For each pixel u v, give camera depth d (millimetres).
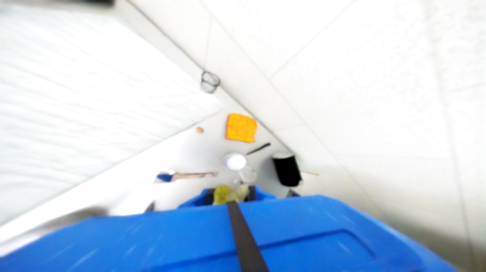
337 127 260
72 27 191
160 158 218
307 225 60
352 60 154
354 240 54
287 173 321
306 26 150
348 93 190
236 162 269
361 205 594
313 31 151
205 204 103
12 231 127
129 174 189
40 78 160
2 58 147
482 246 343
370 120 208
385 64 142
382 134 218
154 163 211
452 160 191
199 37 254
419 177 255
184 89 274
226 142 308
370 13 118
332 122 256
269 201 84
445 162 200
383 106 179
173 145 236
